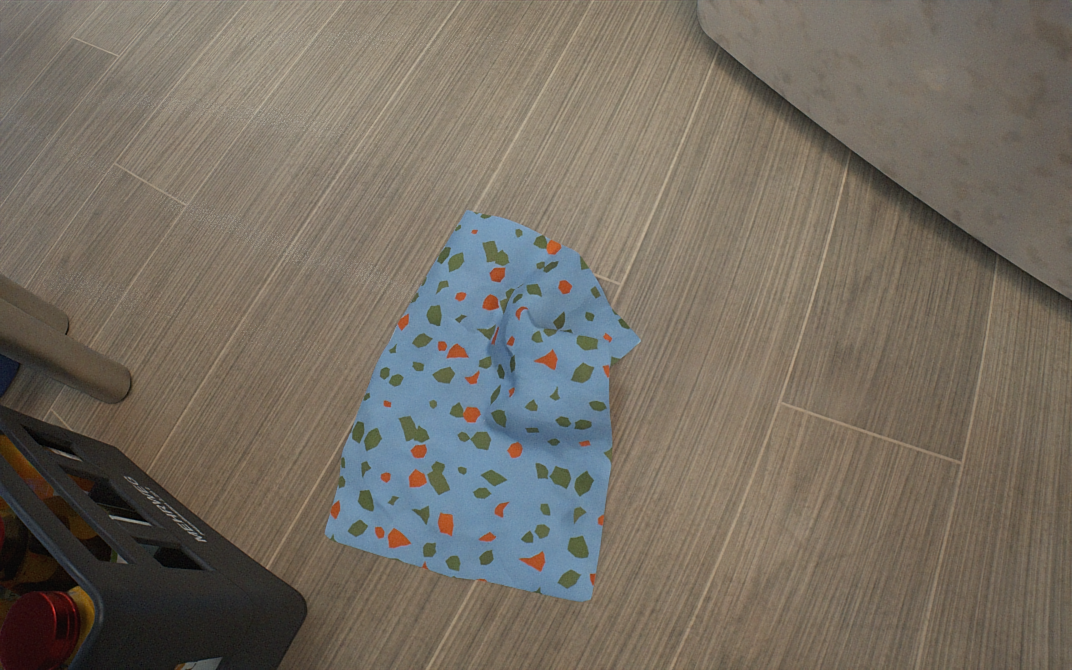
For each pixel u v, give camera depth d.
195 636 0.376
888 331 0.573
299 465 0.617
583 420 0.555
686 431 0.567
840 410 0.543
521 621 0.495
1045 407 0.488
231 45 1.019
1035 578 0.418
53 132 1.002
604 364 0.554
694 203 0.702
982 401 0.509
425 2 0.978
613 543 0.522
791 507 0.504
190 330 0.733
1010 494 0.457
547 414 0.564
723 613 0.465
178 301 0.760
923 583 0.437
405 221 0.764
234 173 0.861
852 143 0.644
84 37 1.142
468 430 0.606
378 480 0.578
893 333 0.570
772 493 0.516
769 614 0.456
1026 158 0.458
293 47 0.983
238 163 0.870
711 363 0.599
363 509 0.572
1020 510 0.448
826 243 0.641
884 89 0.559
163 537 0.464
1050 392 0.494
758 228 0.668
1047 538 0.431
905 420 0.521
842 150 0.697
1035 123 0.432
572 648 0.473
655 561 0.505
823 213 0.661
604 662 0.461
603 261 0.686
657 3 0.883
